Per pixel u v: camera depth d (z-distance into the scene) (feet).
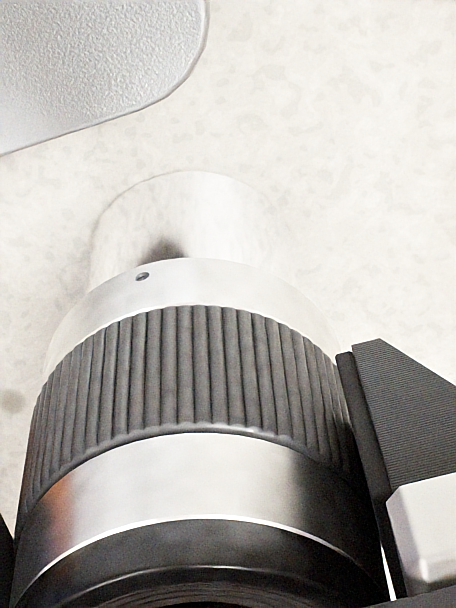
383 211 0.616
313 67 0.571
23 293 0.633
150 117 0.582
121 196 0.598
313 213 0.615
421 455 0.374
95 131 0.584
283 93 0.578
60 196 0.603
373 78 0.575
